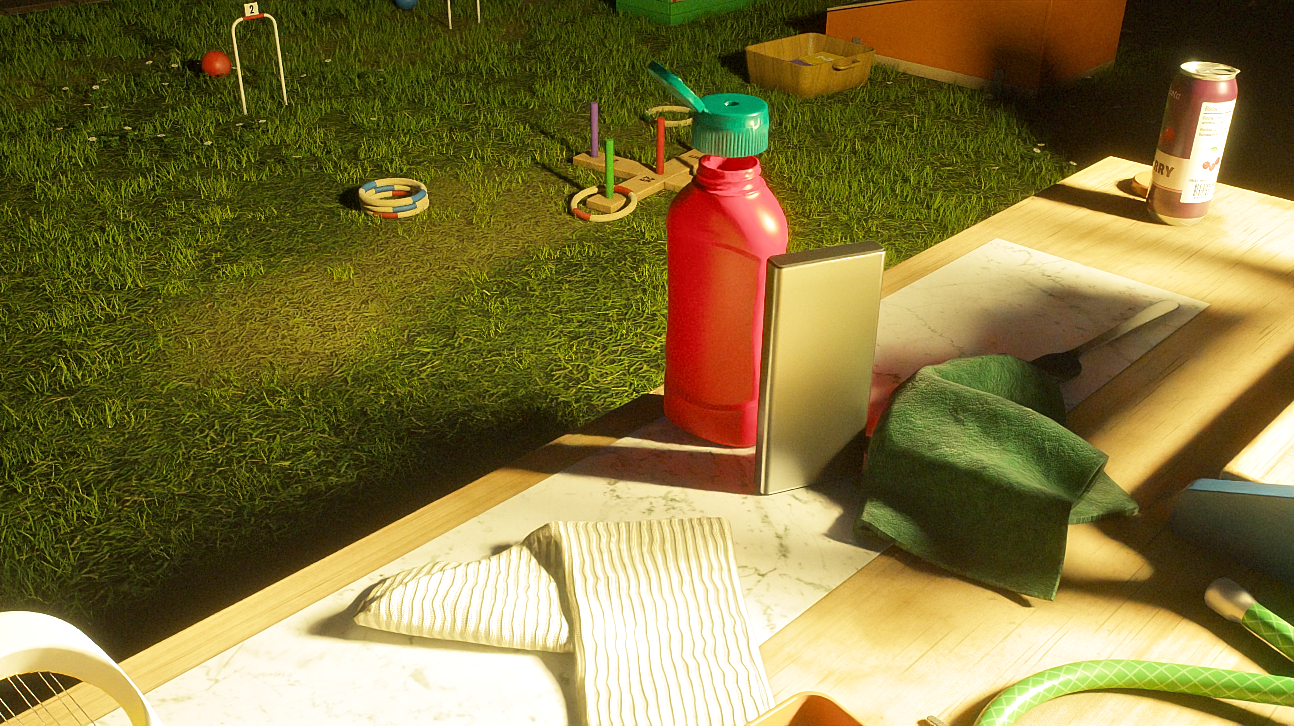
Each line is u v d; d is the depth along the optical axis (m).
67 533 1.696
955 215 2.688
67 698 0.588
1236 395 0.849
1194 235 1.093
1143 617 0.647
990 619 0.644
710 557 0.659
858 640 0.629
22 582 1.572
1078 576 0.676
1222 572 0.681
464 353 2.155
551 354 2.156
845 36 3.816
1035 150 2.982
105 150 3.026
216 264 2.465
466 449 1.889
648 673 0.597
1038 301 0.970
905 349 0.899
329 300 2.331
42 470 1.828
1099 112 3.384
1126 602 0.658
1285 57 3.845
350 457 1.866
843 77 3.517
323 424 1.947
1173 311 0.958
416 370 2.101
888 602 0.655
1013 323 0.937
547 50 3.893
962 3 3.511
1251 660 0.620
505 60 3.762
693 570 0.653
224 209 2.693
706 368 0.763
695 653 0.609
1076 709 0.589
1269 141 3.173
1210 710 0.590
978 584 0.669
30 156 2.989
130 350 2.151
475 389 2.047
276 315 2.274
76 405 1.989
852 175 2.949
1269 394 0.851
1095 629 0.639
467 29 4.110
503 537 0.697
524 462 0.767
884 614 0.646
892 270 1.022
